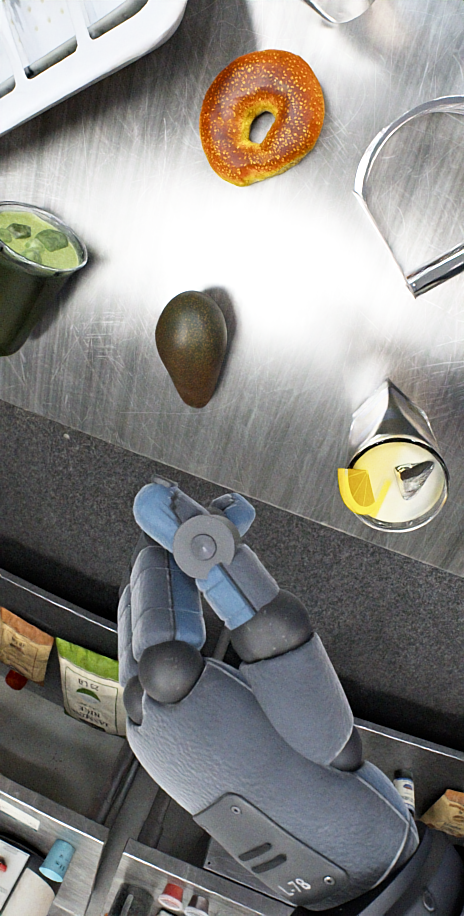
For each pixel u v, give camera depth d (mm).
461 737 1776
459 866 109
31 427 1634
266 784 109
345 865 105
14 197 422
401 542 479
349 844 105
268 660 119
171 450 502
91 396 499
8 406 1622
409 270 367
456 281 360
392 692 1750
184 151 369
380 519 325
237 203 379
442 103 270
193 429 485
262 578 128
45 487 1740
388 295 381
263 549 1598
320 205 363
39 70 311
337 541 1510
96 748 1883
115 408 498
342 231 368
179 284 423
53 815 1024
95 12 302
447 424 414
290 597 129
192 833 1686
